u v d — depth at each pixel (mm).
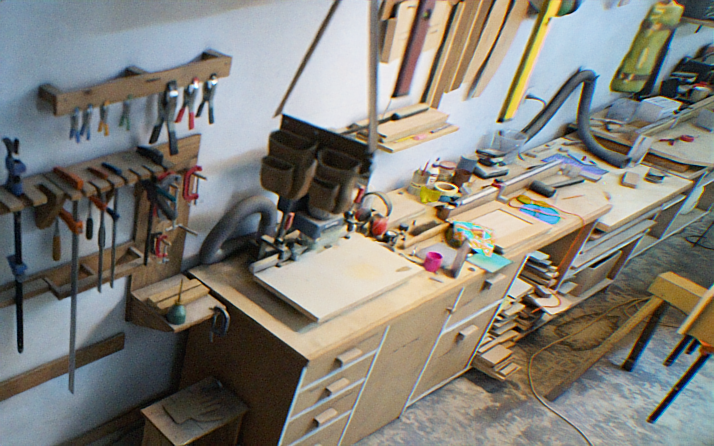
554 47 3507
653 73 4113
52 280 2420
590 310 3994
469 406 3369
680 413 3328
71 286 2293
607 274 4051
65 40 1935
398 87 1820
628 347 3726
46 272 2382
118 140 2250
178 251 2720
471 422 3283
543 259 3474
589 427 3256
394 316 2538
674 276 3050
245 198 2797
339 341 2422
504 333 3533
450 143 3472
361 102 2864
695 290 2964
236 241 2848
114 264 2317
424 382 3221
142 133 2290
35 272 2379
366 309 2573
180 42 2164
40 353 2636
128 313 2767
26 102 1978
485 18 3019
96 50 2010
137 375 3090
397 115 2144
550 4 2014
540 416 3314
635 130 3787
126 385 3087
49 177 2104
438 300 2684
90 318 2683
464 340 3198
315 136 2000
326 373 2527
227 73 2205
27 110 1995
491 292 3031
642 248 4319
